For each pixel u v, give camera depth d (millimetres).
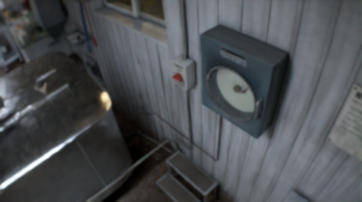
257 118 973
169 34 1359
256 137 1041
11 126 1389
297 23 747
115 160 1686
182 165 1971
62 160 1321
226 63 948
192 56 1310
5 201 1128
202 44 996
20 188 1175
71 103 1494
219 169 1774
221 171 1767
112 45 2083
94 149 1476
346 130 782
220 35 953
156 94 1915
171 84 1648
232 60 913
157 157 2491
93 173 1563
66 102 1506
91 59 2751
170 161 2013
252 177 1480
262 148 1255
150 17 1658
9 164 1161
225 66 962
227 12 965
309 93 852
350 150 803
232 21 972
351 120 747
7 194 1122
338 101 768
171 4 1205
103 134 1490
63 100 1524
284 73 902
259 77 852
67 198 1485
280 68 836
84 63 3176
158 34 1523
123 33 1796
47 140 1279
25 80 1755
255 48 866
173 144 2209
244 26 938
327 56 723
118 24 1757
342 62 688
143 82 1985
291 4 730
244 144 1361
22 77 1794
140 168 2412
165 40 1457
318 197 1082
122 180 1862
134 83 2146
